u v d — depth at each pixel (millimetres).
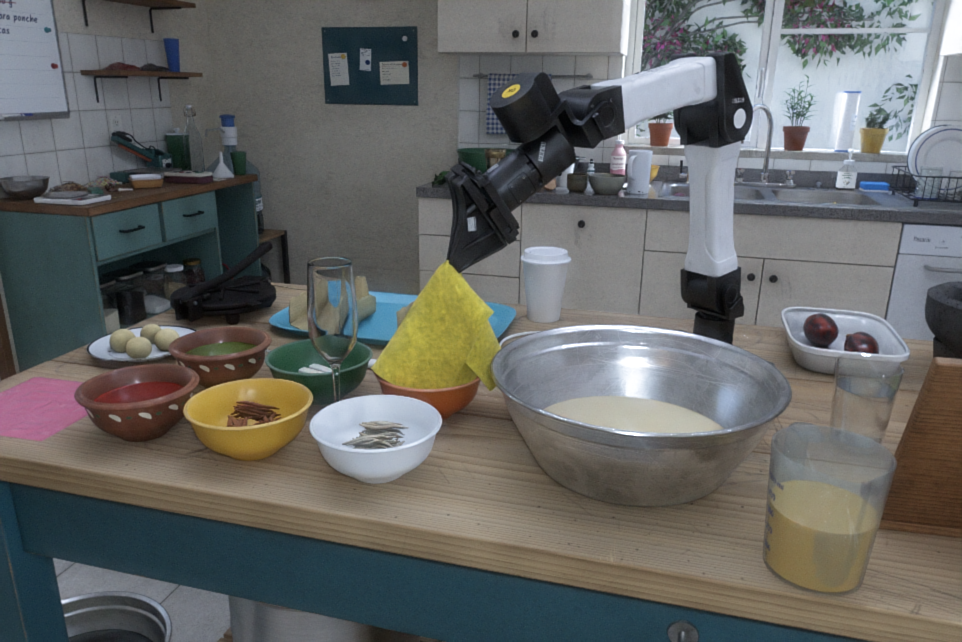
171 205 2979
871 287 2732
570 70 3357
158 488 803
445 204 3086
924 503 702
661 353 959
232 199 3591
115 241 2702
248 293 1369
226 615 1911
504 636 809
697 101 987
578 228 2963
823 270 2760
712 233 1086
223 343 1100
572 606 773
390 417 879
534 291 1340
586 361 969
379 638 1230
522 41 3065
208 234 3315
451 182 872
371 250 3900
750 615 654
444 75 3523
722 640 736
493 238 898
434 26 3467
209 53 3805
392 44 3540
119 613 1735
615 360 973
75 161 3033
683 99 971
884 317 2751
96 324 2694
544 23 3020
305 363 1065
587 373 967
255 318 1366
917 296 2694
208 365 991
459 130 3578
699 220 1093
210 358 982
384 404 879
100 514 924
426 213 3120
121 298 2870
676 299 2941
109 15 3139
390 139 3690
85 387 885
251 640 1215
